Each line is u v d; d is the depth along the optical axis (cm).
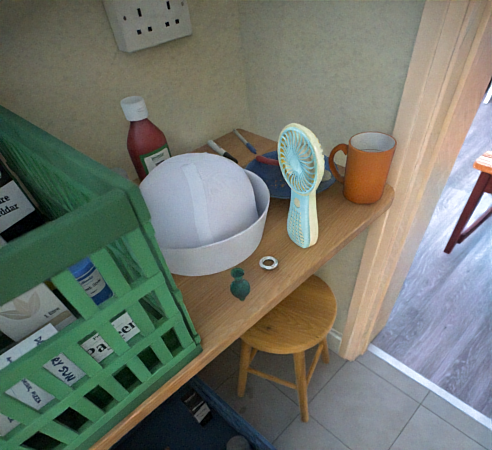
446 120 57.0
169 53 61.6
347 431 108.2
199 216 43.8
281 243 53.9
